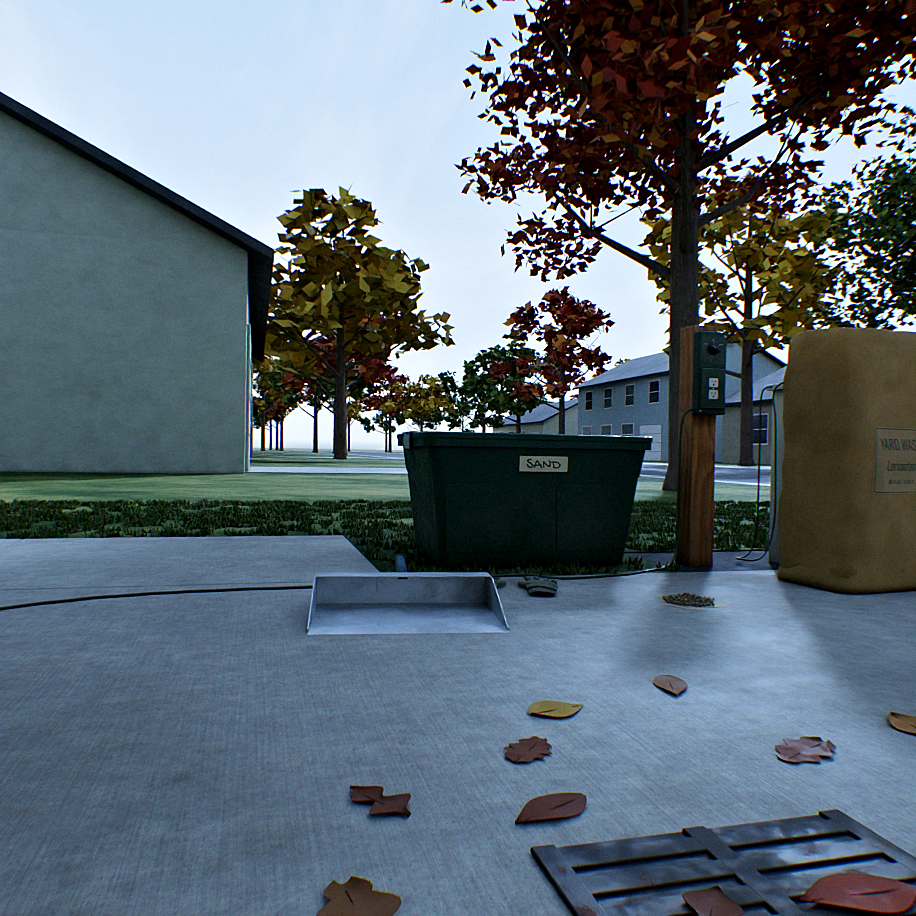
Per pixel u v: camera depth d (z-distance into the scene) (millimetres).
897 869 651
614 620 1630
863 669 1286
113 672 1192
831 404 2033
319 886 619
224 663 1252
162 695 1086
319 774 832
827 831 715
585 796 783
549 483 2351
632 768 864
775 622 1639
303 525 3365
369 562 2402
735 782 831
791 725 1011
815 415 2070
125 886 615
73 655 1283
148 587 1911
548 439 2316
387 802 764
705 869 646
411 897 607
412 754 892
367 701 1077
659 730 984
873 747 940
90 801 760
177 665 1236
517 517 2337
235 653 1314
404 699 1088
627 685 1173
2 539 2807
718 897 600
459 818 739
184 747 900
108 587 1913
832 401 2031
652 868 646
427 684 1160
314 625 1518
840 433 2009
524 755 888
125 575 2081
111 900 595
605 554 2434
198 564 2298
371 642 1406
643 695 1126
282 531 3123
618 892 613
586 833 714
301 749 901
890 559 2019
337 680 1172
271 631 1477
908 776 856
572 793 790
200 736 935
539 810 752
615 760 885
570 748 919
